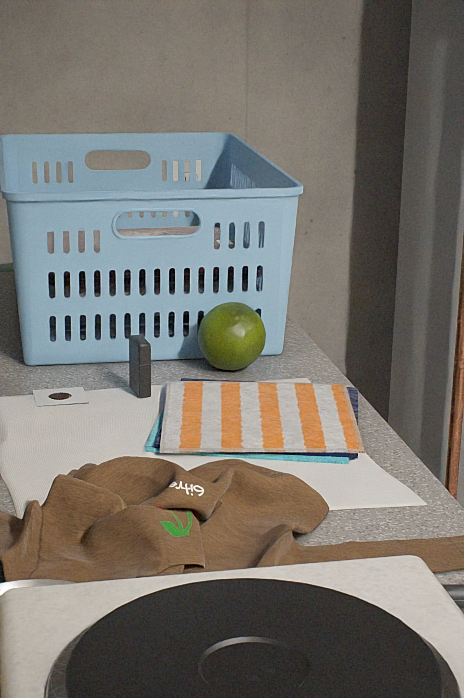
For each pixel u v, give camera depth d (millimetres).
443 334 2151
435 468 2224
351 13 2353
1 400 1234
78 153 1677
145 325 1343
